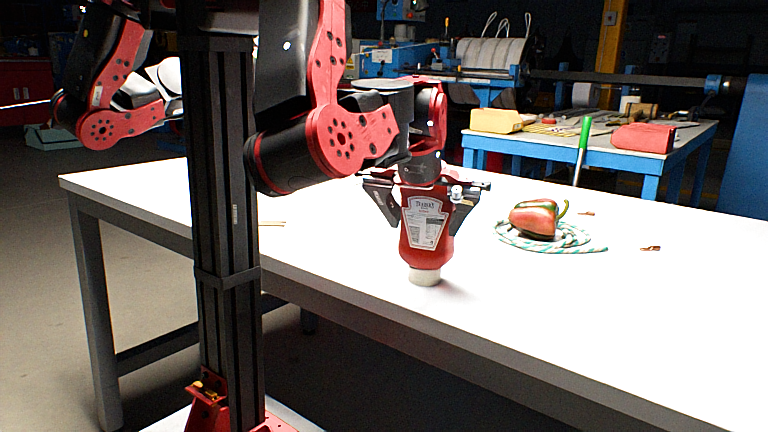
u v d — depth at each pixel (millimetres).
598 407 592
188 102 650
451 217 746
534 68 3520
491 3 12221
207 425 775
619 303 753
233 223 678
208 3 546
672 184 2040
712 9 9781
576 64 11409
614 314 720
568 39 11363
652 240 1017
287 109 476
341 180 1393
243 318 723
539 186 1401
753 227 1117
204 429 783
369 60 3390
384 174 714
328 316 838
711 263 912
